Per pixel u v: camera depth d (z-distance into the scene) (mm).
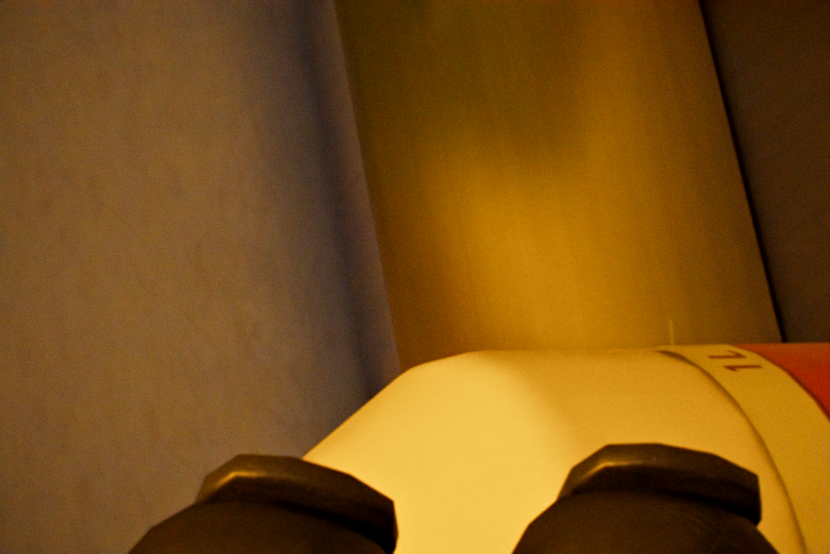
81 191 490
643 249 518
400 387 314
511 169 512
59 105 496
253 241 503
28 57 498
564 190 516
